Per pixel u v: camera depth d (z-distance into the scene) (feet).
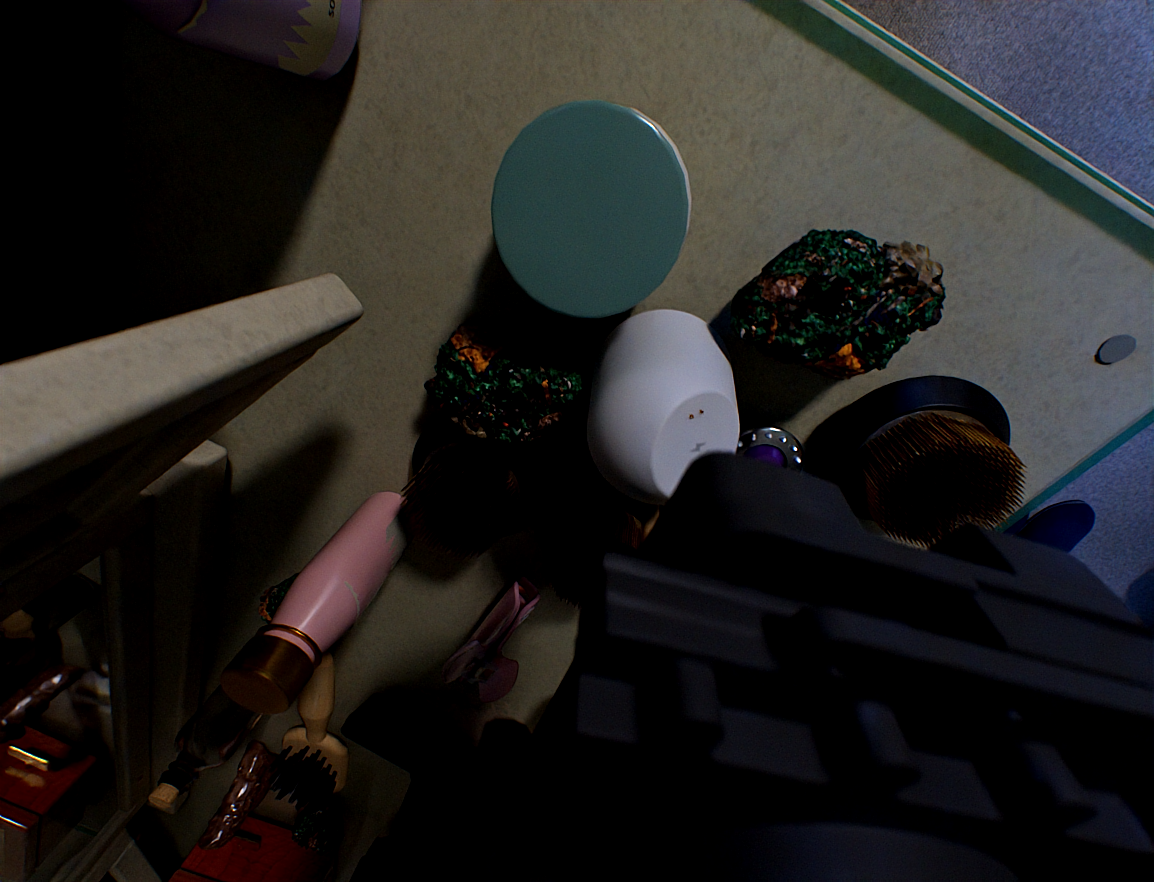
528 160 0.471
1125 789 0.181
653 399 0.464
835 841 0.170
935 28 2.273
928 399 0.651
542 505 0.855
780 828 0.175
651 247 0.492
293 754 1.425
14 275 0.733
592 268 0.511
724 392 0.489
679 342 0.541
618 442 0.477
